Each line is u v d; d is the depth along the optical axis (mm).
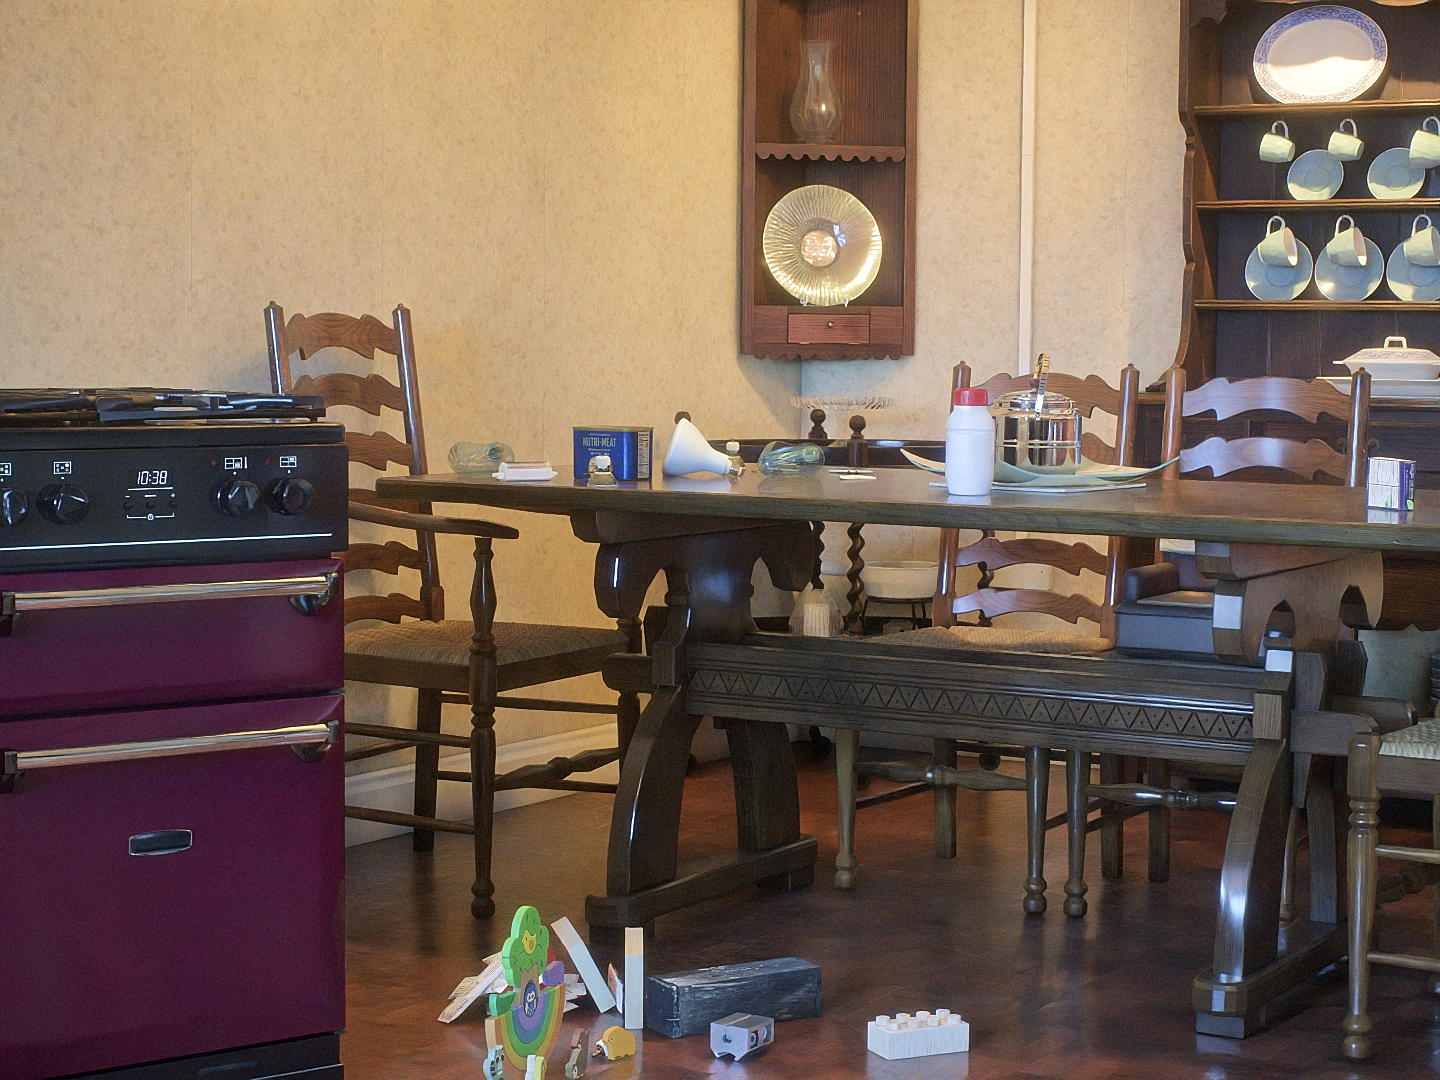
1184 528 3760
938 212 6418
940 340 6437
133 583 3326
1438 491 4371
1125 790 4611
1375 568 4338
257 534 3420
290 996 3492
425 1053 3769
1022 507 3892
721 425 6338
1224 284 6036
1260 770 3979
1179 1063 3749
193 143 4826
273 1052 3510
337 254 5168
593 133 5851
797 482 4460
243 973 3448
